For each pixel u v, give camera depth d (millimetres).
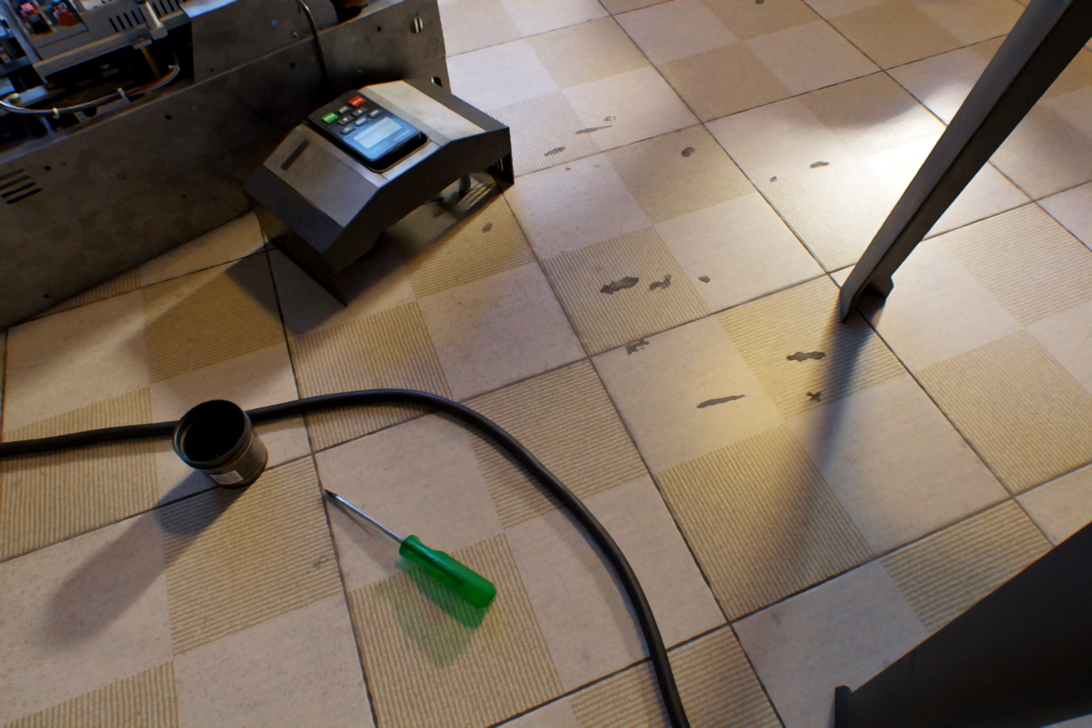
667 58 1067
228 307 820
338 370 764
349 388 751
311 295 826
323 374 762
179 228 862
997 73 515
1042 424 697
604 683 578
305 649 602
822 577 621
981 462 677
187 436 664
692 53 1072
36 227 753
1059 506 649
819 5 1135
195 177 831
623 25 1121
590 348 769
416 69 921
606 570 631
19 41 716
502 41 1108
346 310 811
